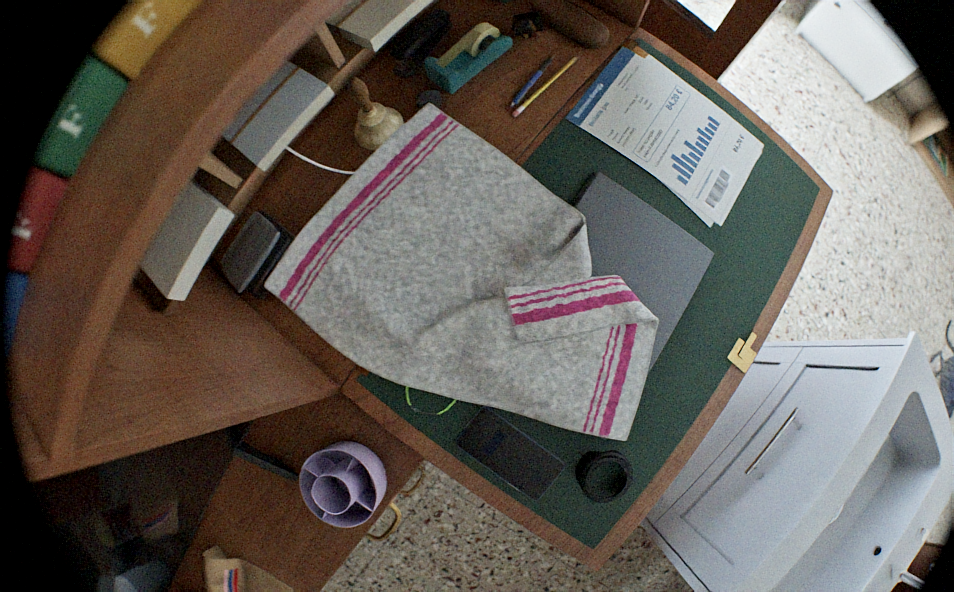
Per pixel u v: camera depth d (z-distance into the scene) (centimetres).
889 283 140.6
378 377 64.4
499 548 137.3
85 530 27.9
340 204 64.9
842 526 65.3
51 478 20.8
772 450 75.5
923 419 53.7
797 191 65.5
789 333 139.8
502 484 63.8
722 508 75.2
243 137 36.5
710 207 65.0
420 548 137.5
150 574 49.7
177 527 53.8
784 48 144.6
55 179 12.1
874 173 142.5
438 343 62.5
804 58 144.5
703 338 64.6
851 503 65.5
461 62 63.9
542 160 65.5
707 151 65.4
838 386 69.6
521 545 137.4
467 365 62.8
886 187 142.3
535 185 65.0
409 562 137.1
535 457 63.1
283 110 36.6
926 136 127.5
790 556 51.6
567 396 61.5
